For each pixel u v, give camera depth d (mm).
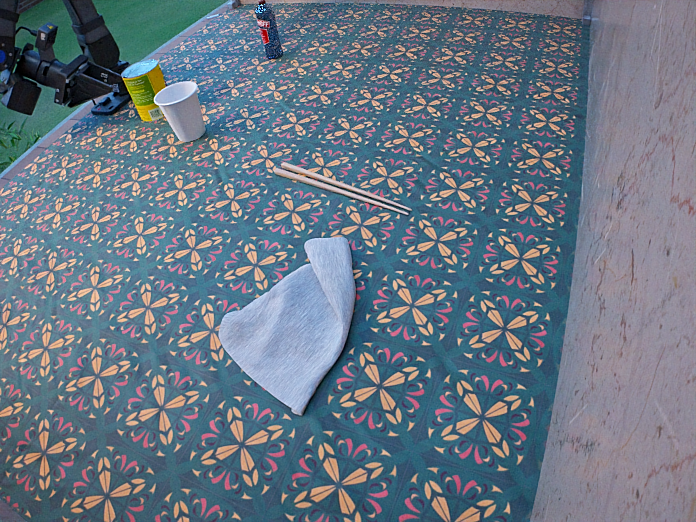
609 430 212
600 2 741
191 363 497
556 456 329
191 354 505
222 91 920
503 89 796
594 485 208
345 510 379
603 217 382
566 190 606
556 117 722
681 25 211
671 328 164
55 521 389
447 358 465
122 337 531
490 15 1035
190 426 447
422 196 630
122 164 788
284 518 380
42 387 495
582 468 242
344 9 1158
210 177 721
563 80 800
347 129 762
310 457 414
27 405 480
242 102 875
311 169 701
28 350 534
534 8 1016
